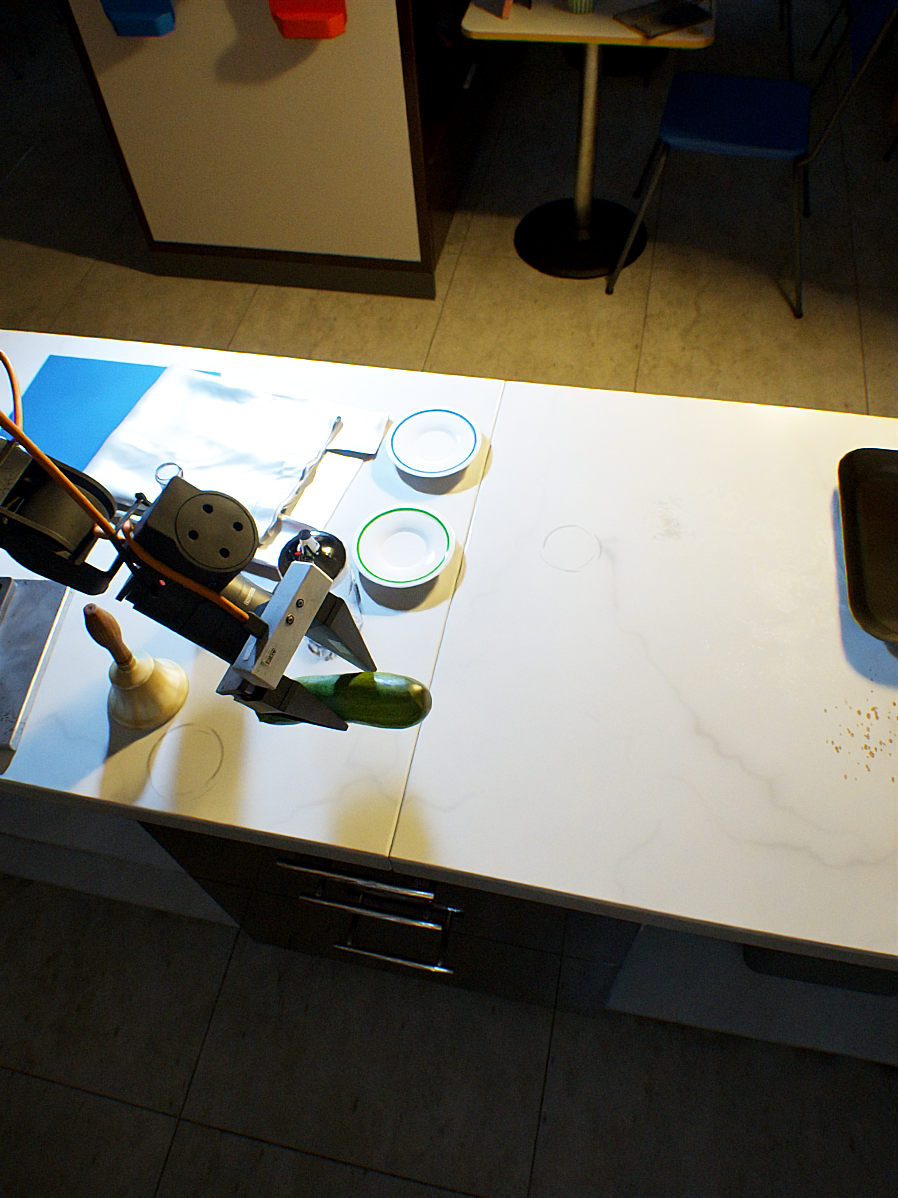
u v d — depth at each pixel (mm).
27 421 1151
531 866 785
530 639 917
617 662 895
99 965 1647
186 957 1646
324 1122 1477
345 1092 1501
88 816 1413
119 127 2433
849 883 758
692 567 955
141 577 601
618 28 2041
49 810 1423
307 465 1060
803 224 2777
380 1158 1442
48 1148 1478
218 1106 1500
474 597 952
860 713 846
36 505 606
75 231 3027
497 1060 1515
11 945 1677
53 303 2804
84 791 855
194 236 2689
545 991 1347
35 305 2805
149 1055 1553
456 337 2583
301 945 1473
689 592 937
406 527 1004
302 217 2551
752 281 2634
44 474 635
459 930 1149
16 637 946
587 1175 1408
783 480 1015
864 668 873
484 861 790
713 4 2087
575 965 1167
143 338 2673
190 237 2695
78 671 933
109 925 1688
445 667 905
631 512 1004
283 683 657
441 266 2777
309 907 1229
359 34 2094
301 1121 1480
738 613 919
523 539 992
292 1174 1436
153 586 623
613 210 2838
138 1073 1537
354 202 2474
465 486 1043
